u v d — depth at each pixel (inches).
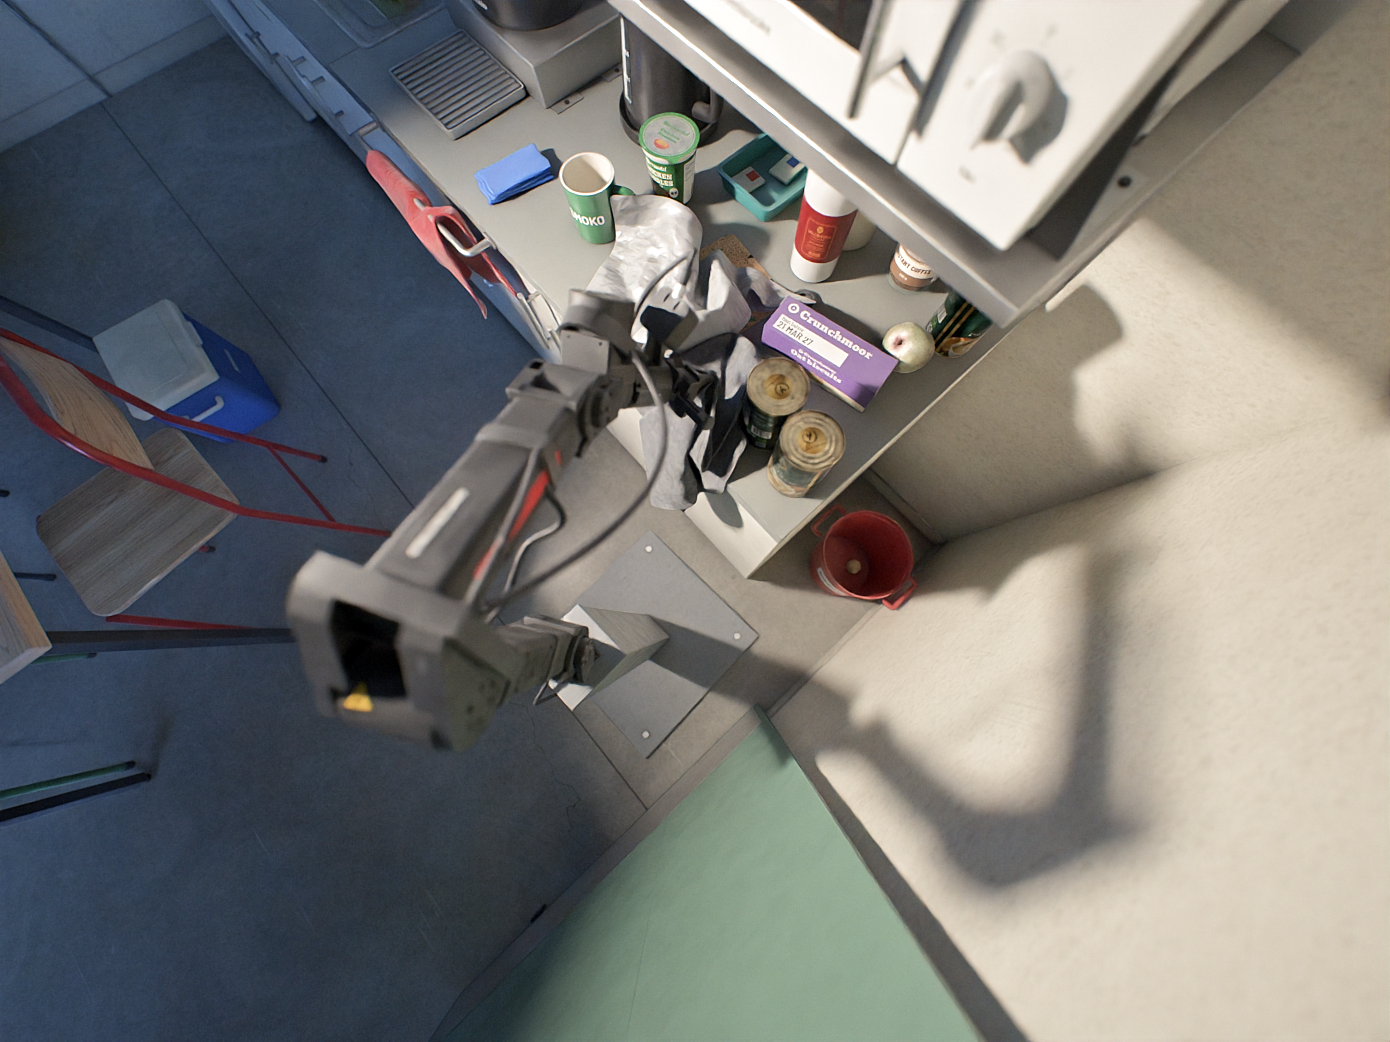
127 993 49.55
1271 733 13.34
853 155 15.48
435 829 53.39
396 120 33.22
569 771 54.91
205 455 64.44
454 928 51.07
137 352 55.97
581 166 28.36
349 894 51.81
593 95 33.86
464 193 31.66
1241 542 20.39
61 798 47.05
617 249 30.34
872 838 22.79
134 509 44.15
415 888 51.97
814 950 16.76
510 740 55.71
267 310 70.14
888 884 19.58
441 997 49.55
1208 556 21.23
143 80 81.43
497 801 54.11
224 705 56.57
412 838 53.17
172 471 45.09
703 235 30.87
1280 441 24.21
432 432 65.38
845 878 18.65
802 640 58.64
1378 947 8.93
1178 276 23.84
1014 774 19.31
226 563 60.79
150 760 55.06
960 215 14.09
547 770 54.93
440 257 34.03
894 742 28.66
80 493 44.52
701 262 30.09
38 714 56.25
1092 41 9.61
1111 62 9.60
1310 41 16.39
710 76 16.99
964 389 39.93
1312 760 12.10
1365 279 19.26
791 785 29.62
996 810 18.49
